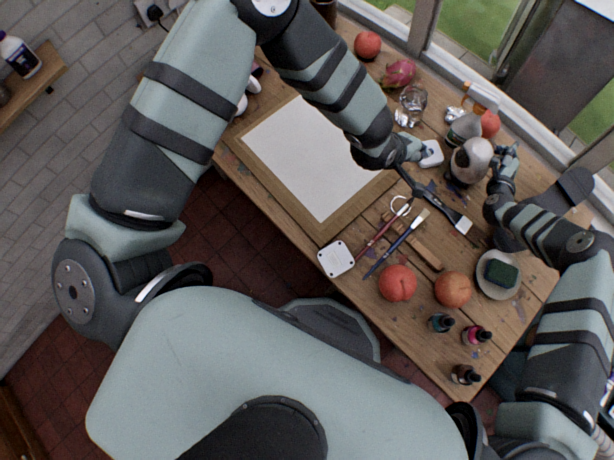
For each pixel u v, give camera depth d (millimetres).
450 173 823
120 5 825
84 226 253
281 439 133
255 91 936
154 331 217
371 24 1066
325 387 208
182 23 244
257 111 926
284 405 198
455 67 968
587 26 1059
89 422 198
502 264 720
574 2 1004
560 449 207
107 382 208
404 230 786
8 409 1298
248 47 255
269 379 207
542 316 326
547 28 1180
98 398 205
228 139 902
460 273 703
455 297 676
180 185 274
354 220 818
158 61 251
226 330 224
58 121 934
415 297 751
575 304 294
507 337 705
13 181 925
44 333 1549
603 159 711
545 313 322
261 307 262
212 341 217
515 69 1567
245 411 171
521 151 853
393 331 730
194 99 247
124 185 243
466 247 780
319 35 295
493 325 717
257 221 1683
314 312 1288
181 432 194
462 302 678
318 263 790
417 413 206
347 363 232
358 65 341
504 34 1609
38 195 1049
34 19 655
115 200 243
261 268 1607
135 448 191
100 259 253
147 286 254
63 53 795
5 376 1470
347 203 822
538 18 1330
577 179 682
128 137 238
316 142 881
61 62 676
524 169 835
